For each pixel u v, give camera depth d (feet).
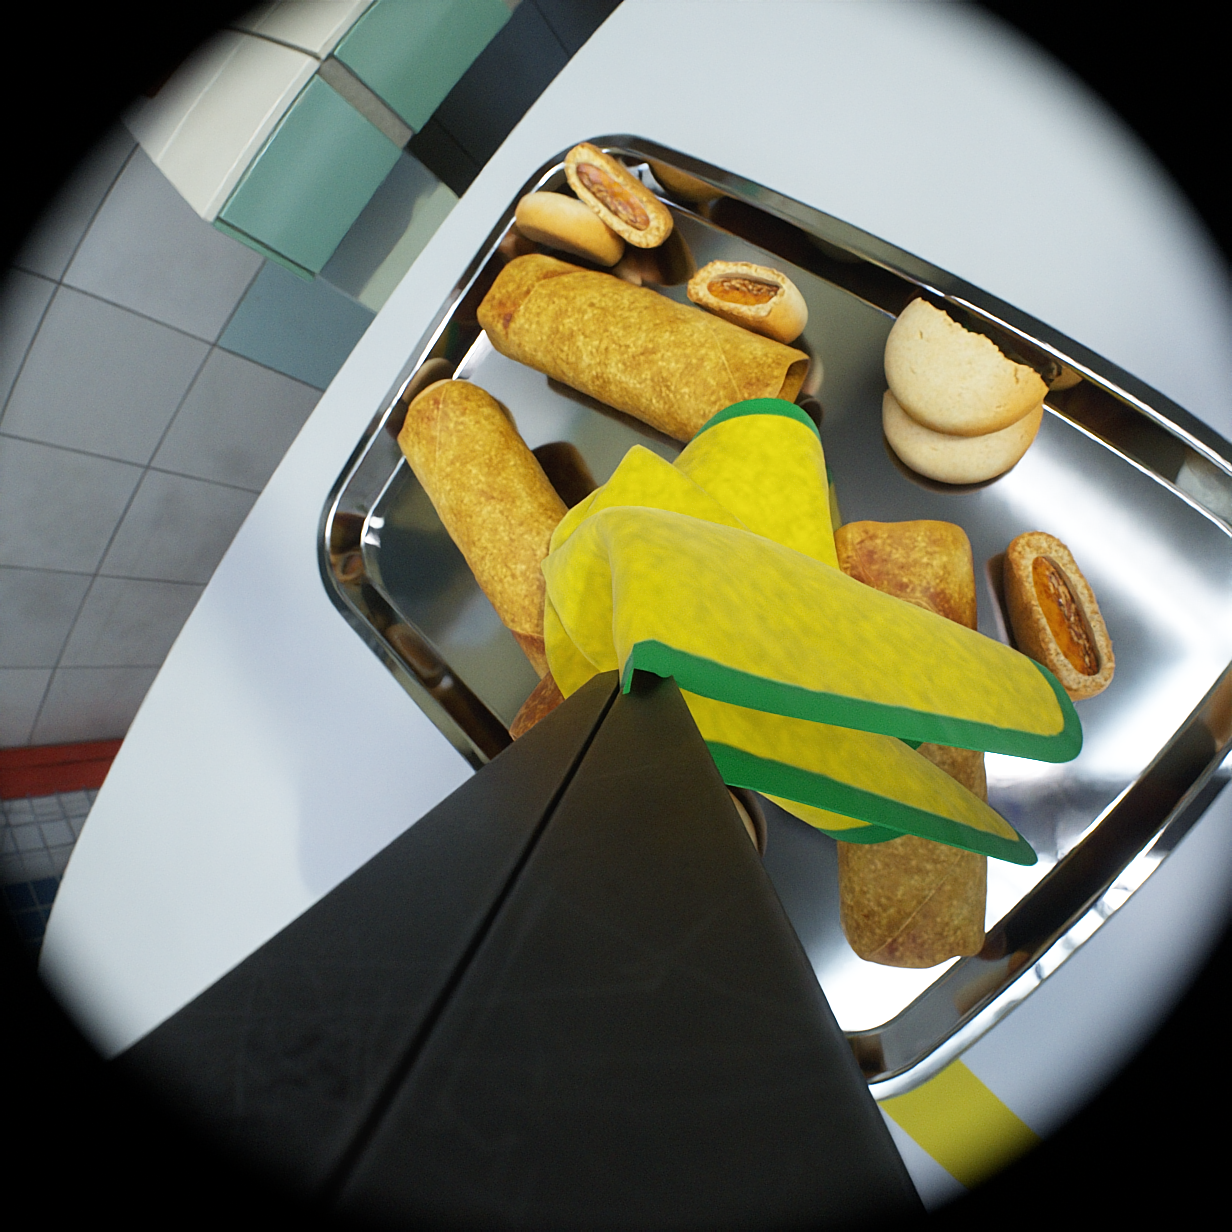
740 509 0.560
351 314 2.728
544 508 0.709
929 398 0.557
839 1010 0.650
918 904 0.513
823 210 0.671
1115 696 0.567
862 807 0.345
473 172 2.619
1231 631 0.523
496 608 0.727
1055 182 0.613
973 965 0.588
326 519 0.956
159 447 2.502
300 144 0.908
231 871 1.094
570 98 0.897
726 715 0.345
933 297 0.622
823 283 0.717
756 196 0.702
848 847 0.568
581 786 0.179
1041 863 0.582
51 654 2.747
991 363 0.528
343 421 1.039
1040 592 0.534
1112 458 0.581
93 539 2.546
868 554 0.558
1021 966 0.538
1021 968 0.537
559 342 0.717
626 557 0.328
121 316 2.027
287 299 2.462
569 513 0.616
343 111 0.914
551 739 0.228
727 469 0.576
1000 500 0.625
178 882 1.169
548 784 0.187
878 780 0.373
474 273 0.870
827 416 0.706
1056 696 0.441
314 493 1.055
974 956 0.595
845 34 0.722
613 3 2.391
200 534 2.970
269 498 1.107
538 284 0.722
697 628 0.306
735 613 0.338
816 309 0.719
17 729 2.843
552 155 0.901
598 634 0.473
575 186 0.748
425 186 1.209
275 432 2.886
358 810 0.963
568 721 0.244
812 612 0.386
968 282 0.601
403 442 0.750
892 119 0.694
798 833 0.687
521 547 0.689
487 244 0.864
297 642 1.047
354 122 0.940
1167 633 0.550
